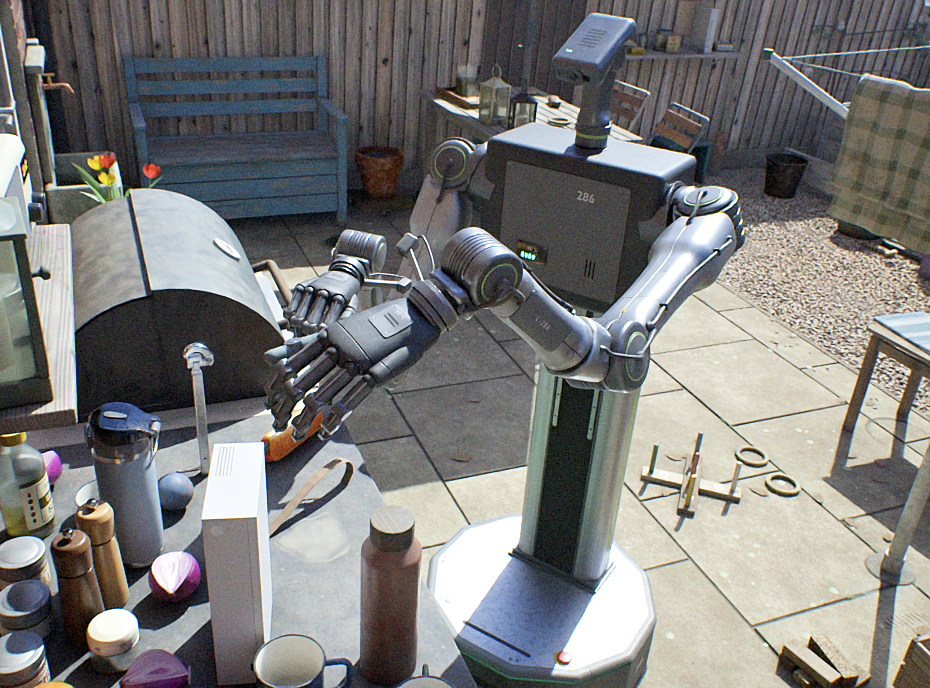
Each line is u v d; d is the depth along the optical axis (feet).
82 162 14.296
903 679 7.003
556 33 18.461
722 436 11.070
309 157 15.770
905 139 6.306
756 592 8.632
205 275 5.501
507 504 9.610
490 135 13.983
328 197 16.402
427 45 17.568
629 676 6.847
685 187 5.107
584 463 6.848
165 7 15.546
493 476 10.041
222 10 15.915
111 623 3.714
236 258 6.171
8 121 9.144
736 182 20.860
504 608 7.066
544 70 18.782
